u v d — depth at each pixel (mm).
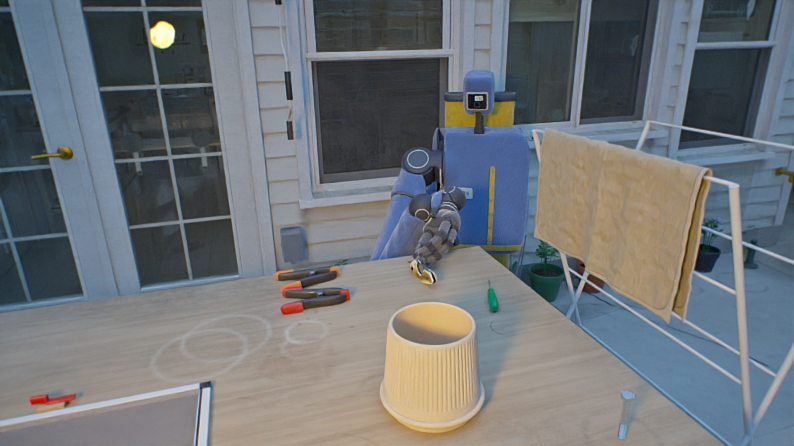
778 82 3143
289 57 2255
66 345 1014
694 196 882
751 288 3006
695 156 3149
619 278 1083
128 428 789
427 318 851
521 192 1960
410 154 1988
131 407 826
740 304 913
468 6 2415
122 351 990
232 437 767
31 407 840
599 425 775
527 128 2801
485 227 1974
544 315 1087
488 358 944
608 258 1127
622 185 1058
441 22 2480
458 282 1244
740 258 871
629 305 2844
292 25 2216
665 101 2924
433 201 1488
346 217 2601
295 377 902
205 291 1225
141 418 807
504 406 820
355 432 772
